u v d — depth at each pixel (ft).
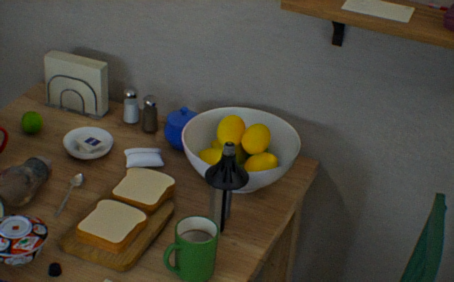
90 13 6.348
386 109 5.741
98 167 5.840
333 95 5.853
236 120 5.724
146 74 6.416
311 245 6.582
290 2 5.134
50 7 6.473
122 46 6.378
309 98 5.942
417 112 5.658
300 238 6.592
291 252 6.373
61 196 5.532
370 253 6.390
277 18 5.737
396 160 5.904
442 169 5.792
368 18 5.007
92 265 4.987
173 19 6.077
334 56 5.703
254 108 6.171
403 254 6.271
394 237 6.229
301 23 5.682
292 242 6.304
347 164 6.083
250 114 6.029
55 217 5.343
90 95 6.315
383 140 5.868
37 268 4.931
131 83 6.517
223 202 5.185
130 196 5.346
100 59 6.524
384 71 5.609
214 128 6.003
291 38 5.768
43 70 6.815
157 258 5.081
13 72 6.957
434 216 4.946
